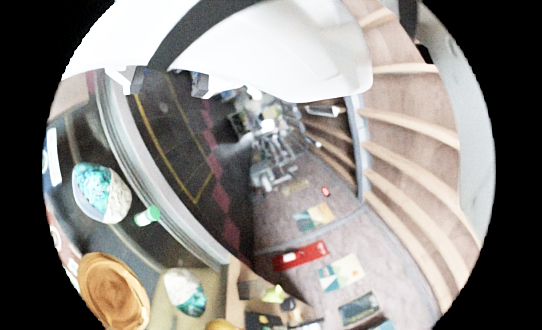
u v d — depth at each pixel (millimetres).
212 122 3592
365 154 2264
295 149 6876
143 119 1158
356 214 2544
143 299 96
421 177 935
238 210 3093
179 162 1710
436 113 566
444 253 416
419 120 821
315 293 1596
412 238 1245
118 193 141
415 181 1178
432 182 785
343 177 3451
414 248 1097
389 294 929
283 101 7700
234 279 406
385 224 1989
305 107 4111
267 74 67
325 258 2096
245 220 3226
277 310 529
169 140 1612
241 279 444
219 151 3383
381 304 875
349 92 77
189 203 1615
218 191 2554
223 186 2858
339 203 3057
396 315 530
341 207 2929
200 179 2105
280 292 532
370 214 2320
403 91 902
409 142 1137
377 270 1401
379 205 2164
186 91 2493
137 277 116
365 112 1617
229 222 2447
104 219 106
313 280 1821
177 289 172
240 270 476
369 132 1956
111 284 57
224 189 2847
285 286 1903
